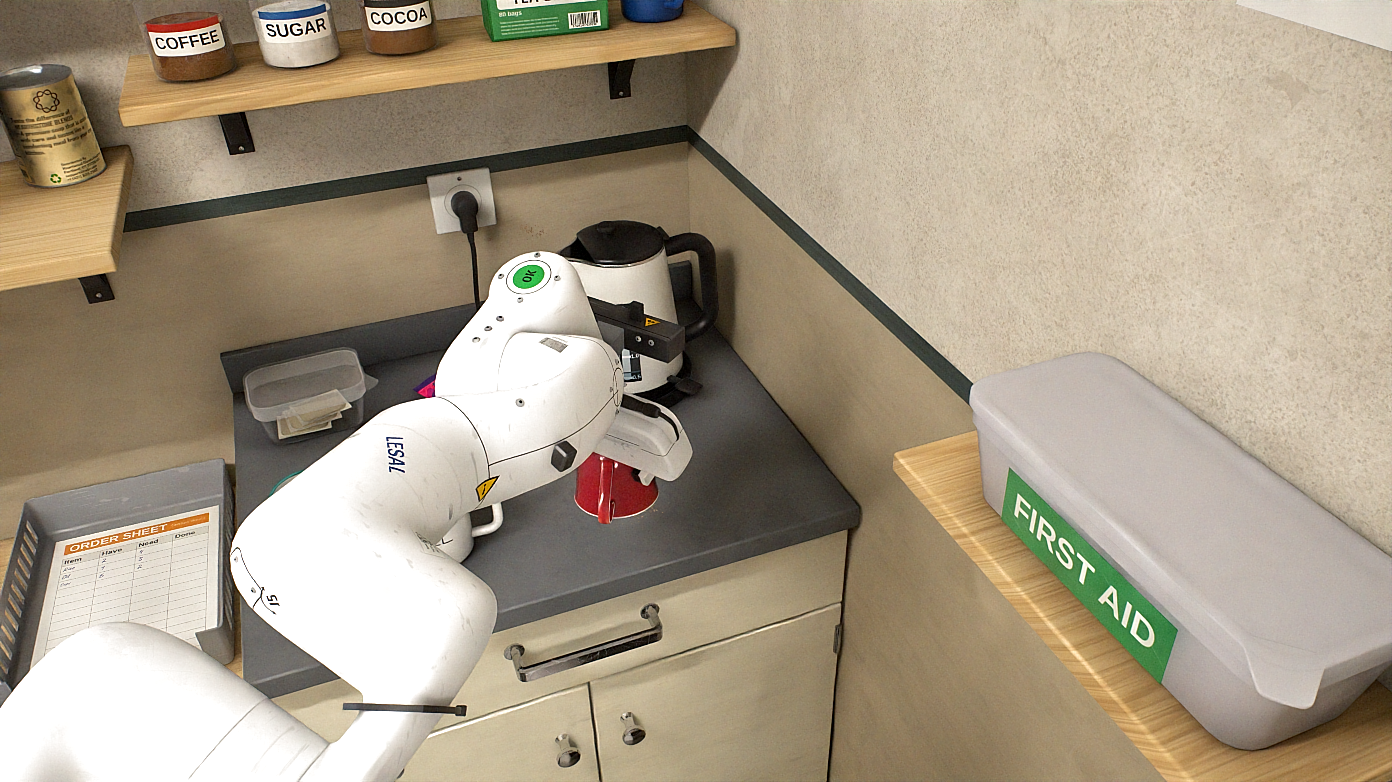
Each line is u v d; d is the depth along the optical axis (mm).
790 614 1297
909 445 1070
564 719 1243
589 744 1286
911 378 1034
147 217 1280
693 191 1524
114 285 1308
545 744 1255
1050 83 744
